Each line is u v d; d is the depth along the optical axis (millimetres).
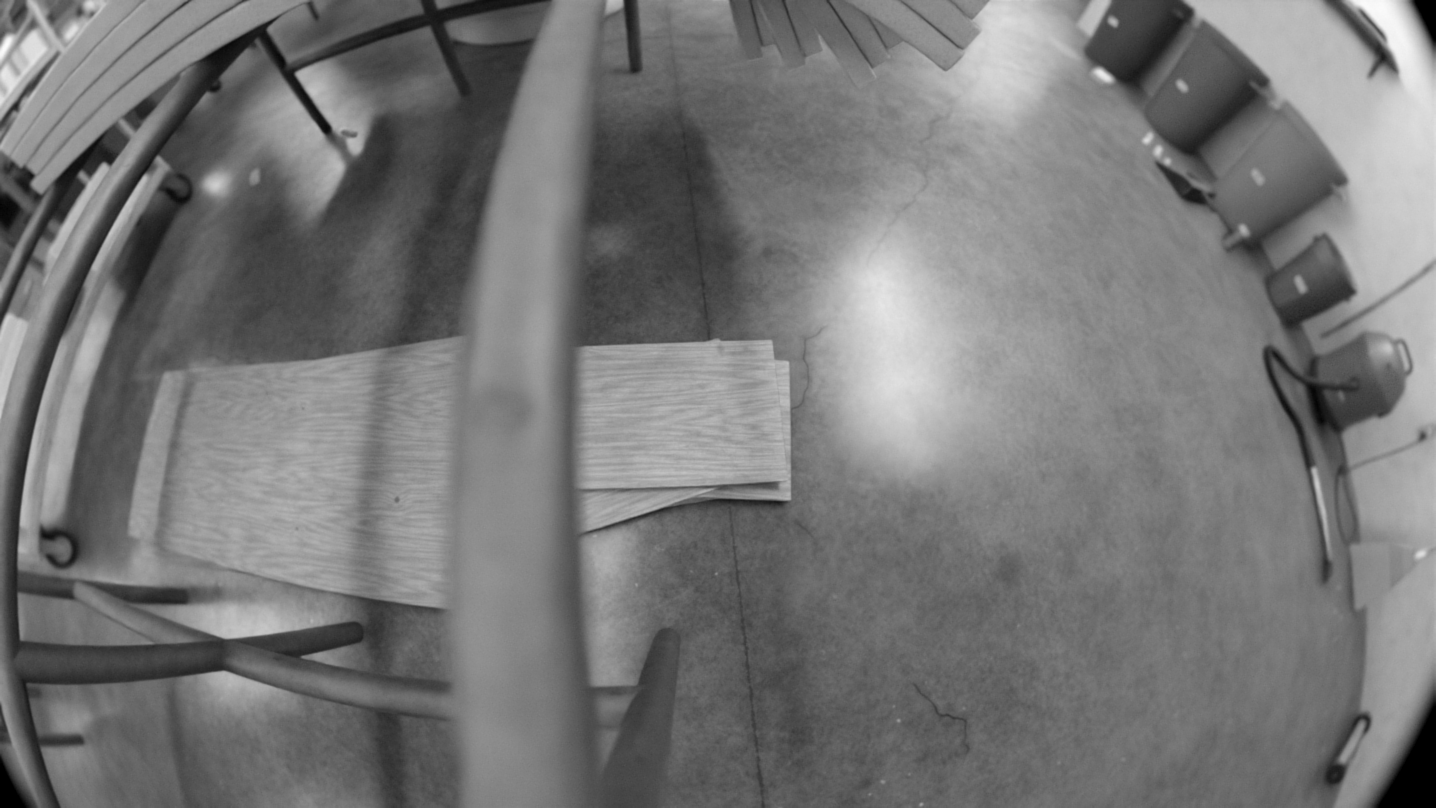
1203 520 643
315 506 606
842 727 537
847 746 524
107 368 721
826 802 485
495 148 1003
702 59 1186
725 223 902
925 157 1031
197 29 239
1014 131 1134
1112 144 1196
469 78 1162
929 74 1234
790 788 497
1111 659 547
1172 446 718
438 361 723
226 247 894
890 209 940
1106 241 961
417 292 823
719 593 622
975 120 1135
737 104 1084
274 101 1234
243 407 669
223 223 938
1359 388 539
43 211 228
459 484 105
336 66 1300
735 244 879
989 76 1283
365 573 570
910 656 579
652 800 170
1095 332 831
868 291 844
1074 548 639
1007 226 946
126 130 636
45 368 138
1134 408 755
